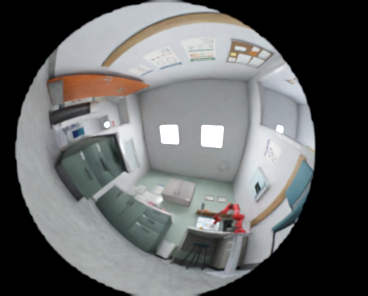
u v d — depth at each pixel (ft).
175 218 5.227
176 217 5.302
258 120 3.029
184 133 7.973
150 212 4.337
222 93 4.838
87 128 14.186
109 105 9.204
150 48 1.653
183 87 6.094
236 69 2.232
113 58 1.615
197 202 6.326
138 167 9.969
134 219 3.803
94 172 2.285
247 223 2.003
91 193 2.065
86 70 1.461
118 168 3.291
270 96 2.198
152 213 4.266
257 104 2.767
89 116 7.027
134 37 0.832
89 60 1.008
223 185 7.346
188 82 5.684
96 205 4.462
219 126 6.057
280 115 2.096
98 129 16.994
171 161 10.112
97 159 2.408
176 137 8.414
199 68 3.383
